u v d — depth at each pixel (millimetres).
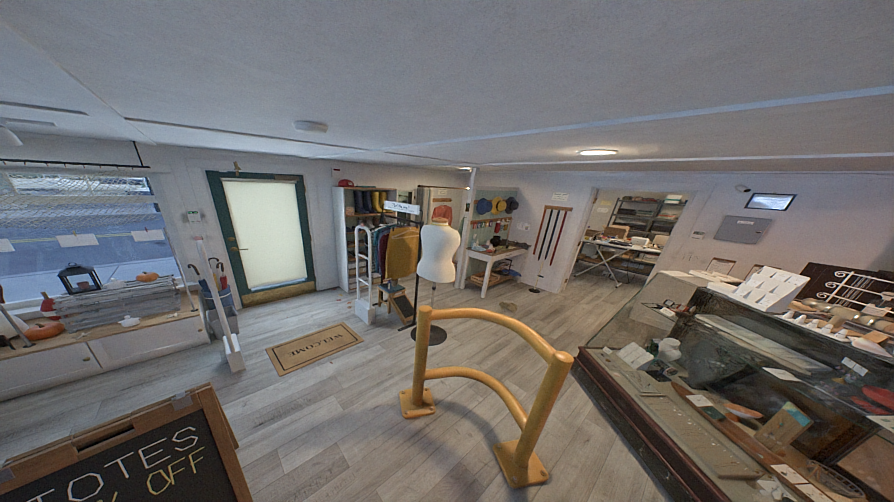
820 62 386
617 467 1438
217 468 1047
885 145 916
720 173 2347
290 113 850
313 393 1837
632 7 289
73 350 1765
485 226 3582
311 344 2362
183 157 2204
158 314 2125
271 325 2645
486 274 3379
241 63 483
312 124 972
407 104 691
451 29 346
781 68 409
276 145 1772
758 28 315
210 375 1957
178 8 328
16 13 355
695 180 2487
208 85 613
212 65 498
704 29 322
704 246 2540
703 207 2487
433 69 470
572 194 3327
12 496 723
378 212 3372
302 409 1707
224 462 1055
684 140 989
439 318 1447
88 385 1817
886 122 656
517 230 4030
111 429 837
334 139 1376
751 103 562
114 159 1967
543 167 2613
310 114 851
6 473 709
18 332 1634
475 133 1040
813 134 810
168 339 2094
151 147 2053
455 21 328
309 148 1864
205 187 2355
